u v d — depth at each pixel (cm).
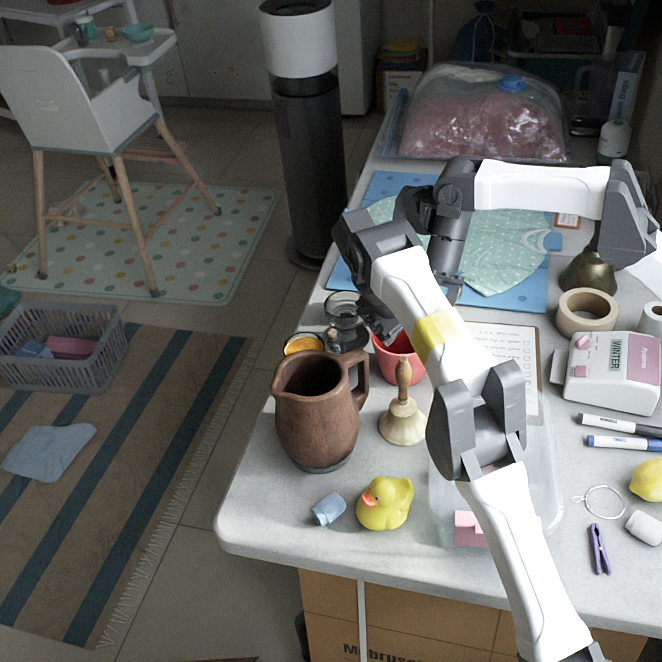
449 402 62.1
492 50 259.0
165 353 229.1
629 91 153.8
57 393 218.4
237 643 154.9
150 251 276.0
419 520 93.1
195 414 207.3
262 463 102.2
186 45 350.1
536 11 285.6
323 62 207.9
